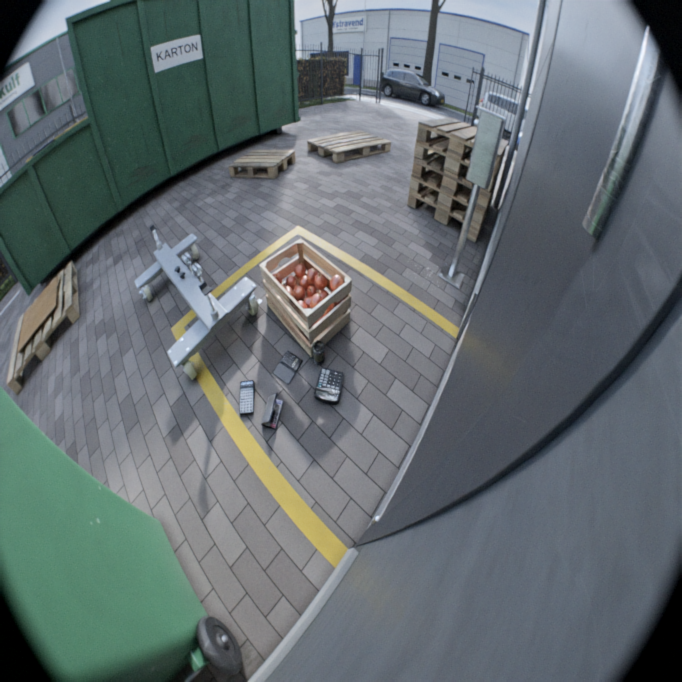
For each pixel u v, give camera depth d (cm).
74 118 208.0
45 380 104.3
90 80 125.7
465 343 72.5
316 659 18.1
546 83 42.0
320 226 201.1
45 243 150.8
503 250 55.8
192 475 89.6
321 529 82.1
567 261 10.4
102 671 12.7
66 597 15.4
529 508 5.9
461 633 5.2
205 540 75.4
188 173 326.0
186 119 257.8
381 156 330.0
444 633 6.0
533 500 5.9
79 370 113.4
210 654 41.0
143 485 82.9
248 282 136.6
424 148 189.0
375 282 160.7
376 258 176.0
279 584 69.7
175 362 103.9
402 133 452.5
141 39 150.3
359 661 10.2
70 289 145.1
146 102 199.3
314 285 141.9
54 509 23.7
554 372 7.5
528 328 14.8
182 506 81.4
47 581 13.3
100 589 24.7
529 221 27.7
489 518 8.3
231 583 67.7
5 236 97.4
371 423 107.3
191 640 41.8
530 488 6.4
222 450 97.6
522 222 34.7
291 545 78.2
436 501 17.1
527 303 17.2
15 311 153.9
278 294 125.0
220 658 41.8
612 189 5.0
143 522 61.0
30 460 22.0
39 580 11.8
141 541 52.5
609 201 5.3
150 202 272.6
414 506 24.4
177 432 99.9
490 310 41.5
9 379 83.0
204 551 72.8
